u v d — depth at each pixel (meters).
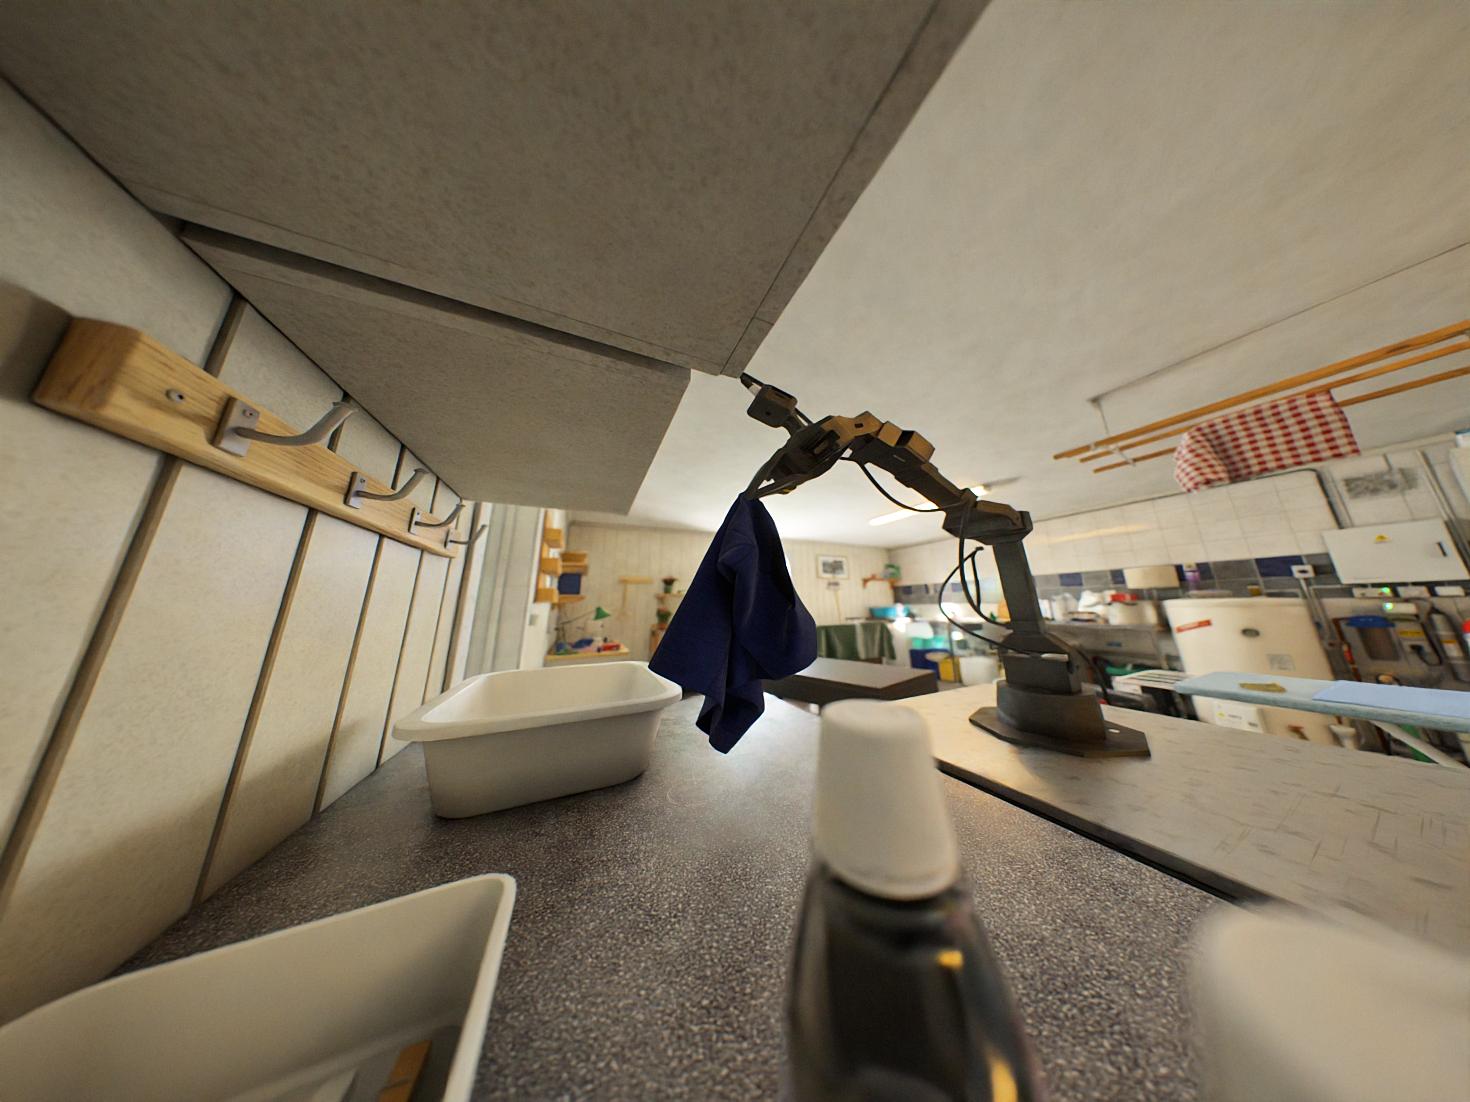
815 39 0.126
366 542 0.377
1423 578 1.962
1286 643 2.053
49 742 0.165
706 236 0.193
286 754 0.298
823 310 1.103
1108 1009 0.167
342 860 0.275
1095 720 0.484
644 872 0.258
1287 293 1.066
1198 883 0.258
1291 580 2.396
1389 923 0.208
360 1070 0.147
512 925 0.216
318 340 0.262
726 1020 0.164
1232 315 1.145
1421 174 0.771
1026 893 0.234
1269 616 2.100
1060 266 0.970
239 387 0.231
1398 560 2.027
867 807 0.083
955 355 1.310
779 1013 0.167
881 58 0.131
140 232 0.176
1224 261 0.962
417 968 0.166
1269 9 0.553
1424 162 0.750
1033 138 0.702
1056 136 0.700
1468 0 0.547
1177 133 0.698
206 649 0.226
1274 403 1.228
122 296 0.171
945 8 0.121
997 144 0.710
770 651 0.306
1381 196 0.812
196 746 0.225
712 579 0.320
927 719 0.592
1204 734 0.508
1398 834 0.287
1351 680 2.178
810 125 0.149
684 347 0.274
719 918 0.219
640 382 0.316
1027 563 0.574
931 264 0.959
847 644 3.243
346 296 0.226
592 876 0.255
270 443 0.215
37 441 0.150
